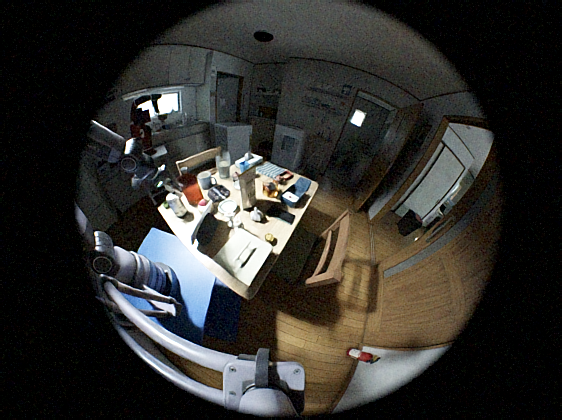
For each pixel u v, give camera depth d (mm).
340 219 648
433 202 1663
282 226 555
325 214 1723
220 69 1296
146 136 646
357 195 2127
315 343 565
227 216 426
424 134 871
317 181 2427
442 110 469
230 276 340
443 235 460
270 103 2390
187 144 1439
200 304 304
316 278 427
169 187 250
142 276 168
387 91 1134
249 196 536
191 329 215
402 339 281
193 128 1386
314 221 1568
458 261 250
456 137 740
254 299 767
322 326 682
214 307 618
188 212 466
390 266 899
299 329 649
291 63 1426
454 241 338
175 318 215
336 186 2482
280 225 557
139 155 129
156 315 96
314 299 859
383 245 1504
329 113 1684
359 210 2026
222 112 2156
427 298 345
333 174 2947
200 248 374
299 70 1489
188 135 1371
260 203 632
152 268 222
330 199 2049
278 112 2206
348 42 555
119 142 72
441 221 513
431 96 585
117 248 118
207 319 529
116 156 75
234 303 692
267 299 792
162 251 381
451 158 1014
